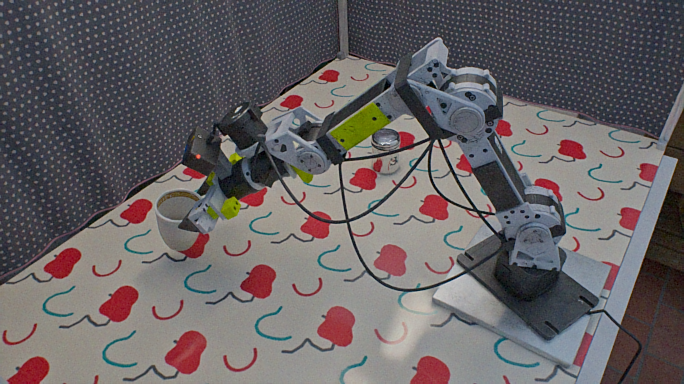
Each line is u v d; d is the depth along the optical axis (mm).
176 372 805
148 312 894
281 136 754
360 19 1526
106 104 1023
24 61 863
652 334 1746
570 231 1001
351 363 804
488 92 653
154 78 1081
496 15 1290
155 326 872
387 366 798
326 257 975
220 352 829
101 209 1096
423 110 669
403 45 1487
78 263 989
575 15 1181
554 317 825
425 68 644
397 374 787
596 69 1226
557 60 1261
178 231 891
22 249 972
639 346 809
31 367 821
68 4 892
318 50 1547
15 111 875
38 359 832
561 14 1193
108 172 1063
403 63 694
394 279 928
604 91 1235
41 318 894
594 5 1149
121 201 1115
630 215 1028
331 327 856
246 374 797
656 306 1831
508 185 727
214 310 892
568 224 1016
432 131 687
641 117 1227
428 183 1128
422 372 788
